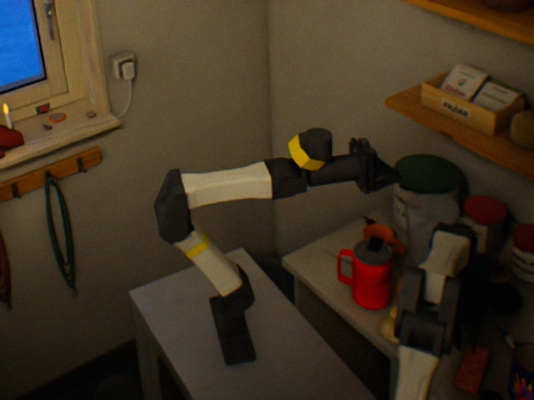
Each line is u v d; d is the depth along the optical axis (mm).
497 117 1653
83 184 2423
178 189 1506
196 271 1901
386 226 1905
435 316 1240
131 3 2297
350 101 2331
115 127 2415
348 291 1777
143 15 2333
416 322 1241
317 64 2425
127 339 2749
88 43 2311
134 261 2644
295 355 1630
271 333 1692
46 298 2495
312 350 1638
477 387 1490
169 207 1505
